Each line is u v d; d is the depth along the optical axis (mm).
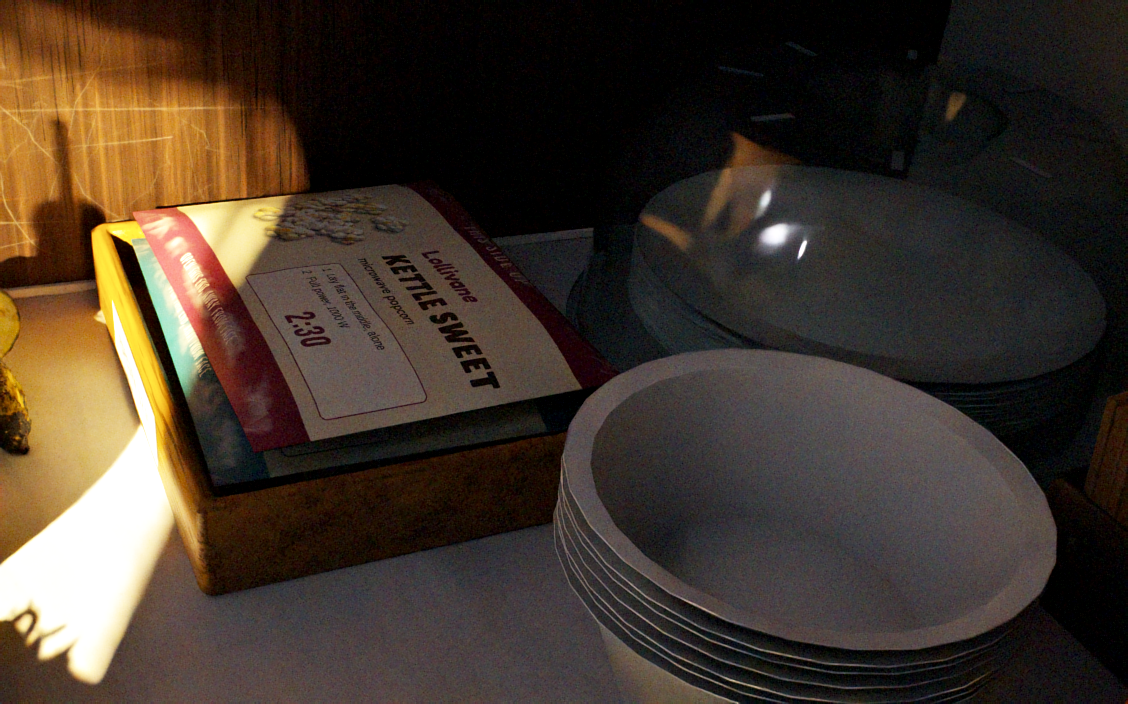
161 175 463
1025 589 277
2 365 392
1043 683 346
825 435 350
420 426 369
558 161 530
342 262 412
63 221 457
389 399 356
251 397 349
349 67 472
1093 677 350
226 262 404
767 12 536
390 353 370
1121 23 490
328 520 344
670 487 345
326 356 364
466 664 330
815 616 325
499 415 379
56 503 367
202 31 443
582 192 543
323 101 474
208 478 374
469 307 395
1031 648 357
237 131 466
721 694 269
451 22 479
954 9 571
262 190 482
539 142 522
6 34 417
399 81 483
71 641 322
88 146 447
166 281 422
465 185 518
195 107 455
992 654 273
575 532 295
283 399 348
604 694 326
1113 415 348
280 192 486
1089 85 509
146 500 372
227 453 350
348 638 333
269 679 318
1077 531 355
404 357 369
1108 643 350
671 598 269
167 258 413
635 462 333
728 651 267
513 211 534
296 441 339
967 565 316
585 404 320
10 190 443
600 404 322
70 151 445
